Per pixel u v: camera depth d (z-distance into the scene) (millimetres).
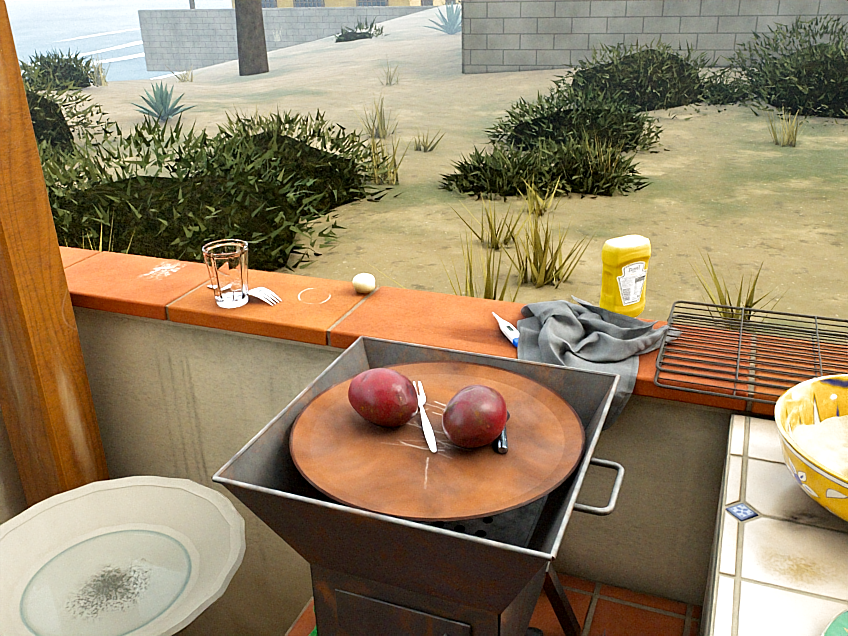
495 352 1185
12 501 1548
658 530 1211
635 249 1165
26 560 1233
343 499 827
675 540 1207
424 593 892
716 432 1115
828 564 806
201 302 1389
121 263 1581
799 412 944
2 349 1357
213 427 1479
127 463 1609
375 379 937
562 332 1175
